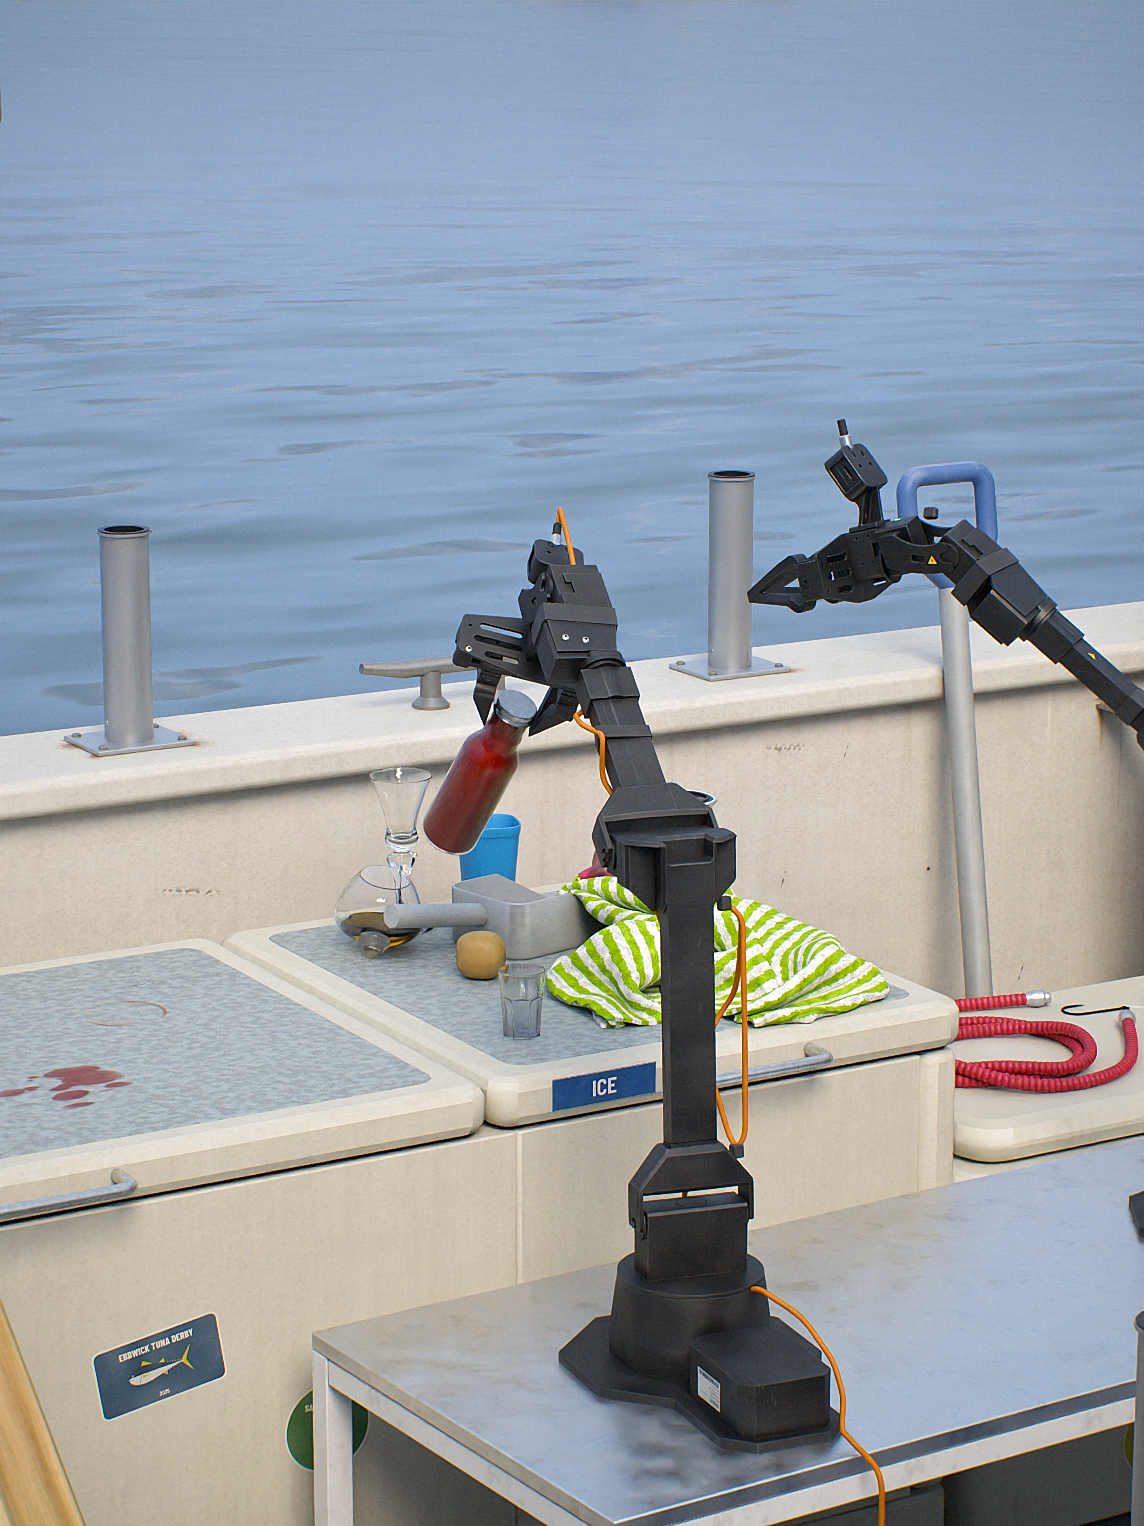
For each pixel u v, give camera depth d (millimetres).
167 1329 3276
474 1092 3392
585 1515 2928
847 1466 3014
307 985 3718
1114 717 4586
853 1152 3626
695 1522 2940
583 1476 2976
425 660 4166
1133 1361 3209
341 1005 3657
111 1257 3235
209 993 3667
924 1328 3281
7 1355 2515
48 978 3717
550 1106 3431
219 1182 3284
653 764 3233
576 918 3815
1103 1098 3869
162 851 3962
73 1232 3212
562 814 4207
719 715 4252
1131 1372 3185
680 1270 3168
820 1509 3008
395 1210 3373
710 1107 3158
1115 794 4610
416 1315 3309
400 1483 3433
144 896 3961
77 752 3964
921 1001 3649
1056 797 4564
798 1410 3035
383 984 3698
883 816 4436
